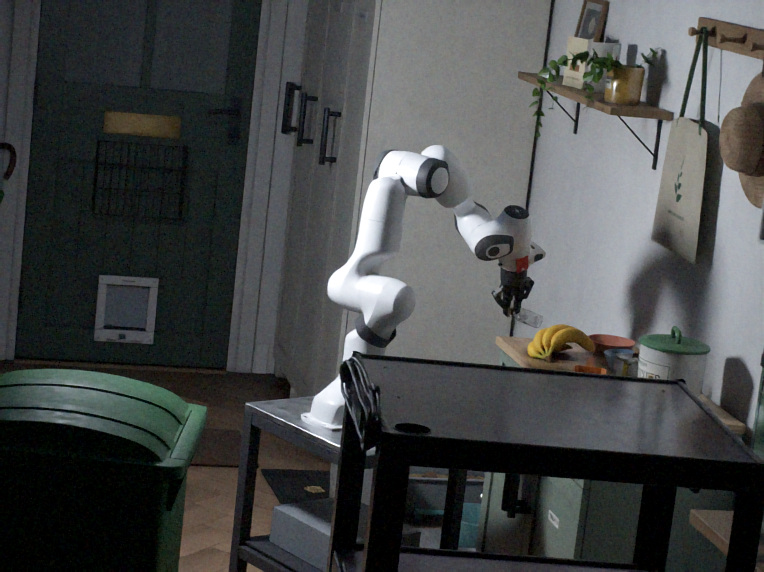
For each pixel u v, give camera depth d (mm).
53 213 7552
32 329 7618
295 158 7592
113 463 3891
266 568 5076
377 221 4934
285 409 5098
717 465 3285
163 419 4132
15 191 7474
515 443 3247
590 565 3888
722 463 3285
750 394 4839
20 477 3919
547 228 6467
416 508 6254
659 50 5583
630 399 3660
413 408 3417
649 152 5609
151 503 3920
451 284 6658
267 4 7544
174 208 7649
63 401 4054
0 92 7405
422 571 3742
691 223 5132
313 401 5020
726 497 4852
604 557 4816
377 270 5029
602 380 3788
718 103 5146
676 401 3686
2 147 7362
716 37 5142
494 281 6688
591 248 6036
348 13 6806
